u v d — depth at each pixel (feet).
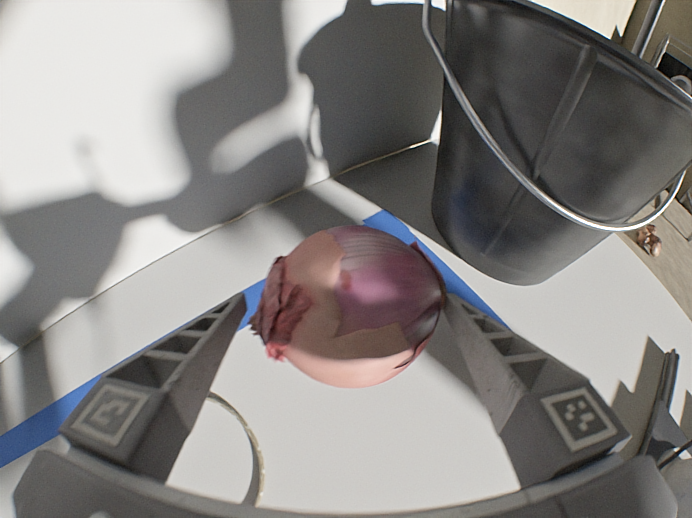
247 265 0.990
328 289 0.312
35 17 0.234
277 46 0.707
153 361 0.242
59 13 0.271
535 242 0.724
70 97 0.435
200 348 0.260
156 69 0.548
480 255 0.929
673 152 0.294
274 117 0.902
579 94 0.354
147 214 0.841
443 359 0.799
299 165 1.138
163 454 0.170
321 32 0.743
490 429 0.662
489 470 0.590
